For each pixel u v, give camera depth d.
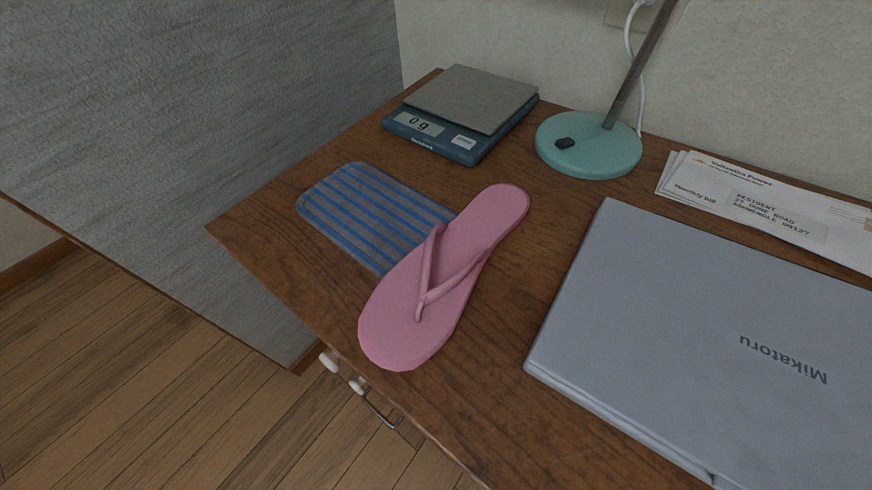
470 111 0.468
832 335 0.253
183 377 1.008
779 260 0.296
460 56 0.593
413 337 0.281
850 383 0.233
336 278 0.346
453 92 0.502
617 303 0.280
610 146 0.417
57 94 0.330
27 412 0.972
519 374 0.276
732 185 0.383
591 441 0.244
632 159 0.407
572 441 0.245
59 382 1.022
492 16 0.509
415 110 0.492
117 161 0.394
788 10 0.322
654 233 0.322
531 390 0.268
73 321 1.151
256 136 0.519
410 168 0.447
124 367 1.038
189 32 0.389
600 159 0.407
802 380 0.236
